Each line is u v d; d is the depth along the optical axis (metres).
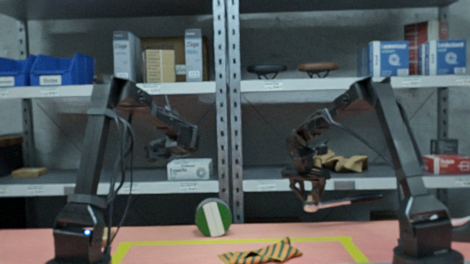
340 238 1.248
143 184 1.593
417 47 1.786
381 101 0.909
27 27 1.986
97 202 0.843
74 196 0.853
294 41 2.076
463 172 1.610
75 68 1.644
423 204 0.838
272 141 2.107
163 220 2.157
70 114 2.136
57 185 1.604
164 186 1.591
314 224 1.400
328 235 1.280
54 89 1.580
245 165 1.979
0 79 1.605
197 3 1.733
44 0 1.623
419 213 0.827
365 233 1.290
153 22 2.071
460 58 1.595
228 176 1.610
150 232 1.358
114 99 0.898
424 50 1.699
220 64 1.559
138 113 1.004
